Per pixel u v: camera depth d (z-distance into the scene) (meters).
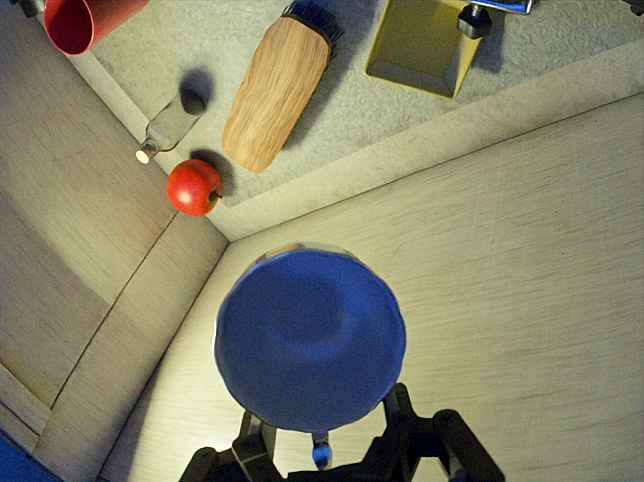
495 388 0.272
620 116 0.358
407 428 0.203
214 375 0.482
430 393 0.302
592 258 0.288
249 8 0.443
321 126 0.515
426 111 0.459
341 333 0.287
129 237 0.595
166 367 0.563
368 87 0.463
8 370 0.430
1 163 0.475
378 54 0.392
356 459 0.298
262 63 0.433
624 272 0.262
